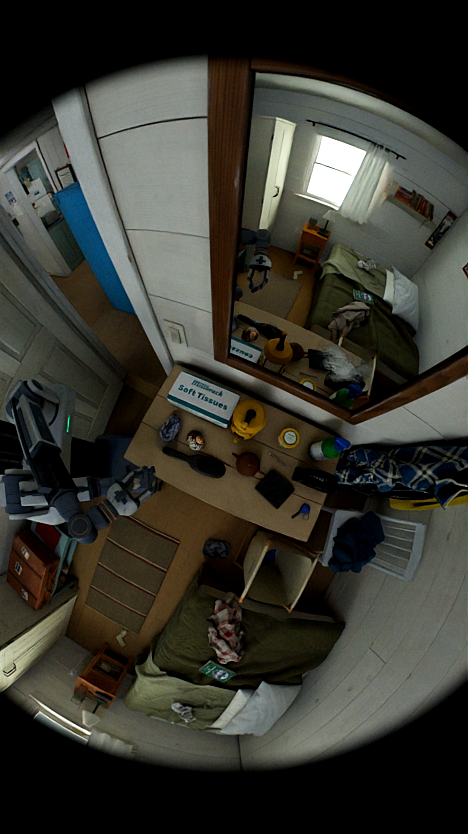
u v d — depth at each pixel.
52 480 0.391
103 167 0.149
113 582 1.360
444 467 0.355
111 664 0.907
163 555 1.476
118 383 1.762
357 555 1.024
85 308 2.160
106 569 1.392
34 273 0.610
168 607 1.334
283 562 1.287
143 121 0.082
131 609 1.289
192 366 0.813
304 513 0.661
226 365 0.683
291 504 0.669
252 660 0.814
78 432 1.371
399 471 0.503
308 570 0.982
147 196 0.211
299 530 0.644
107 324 2.082
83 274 2.374
